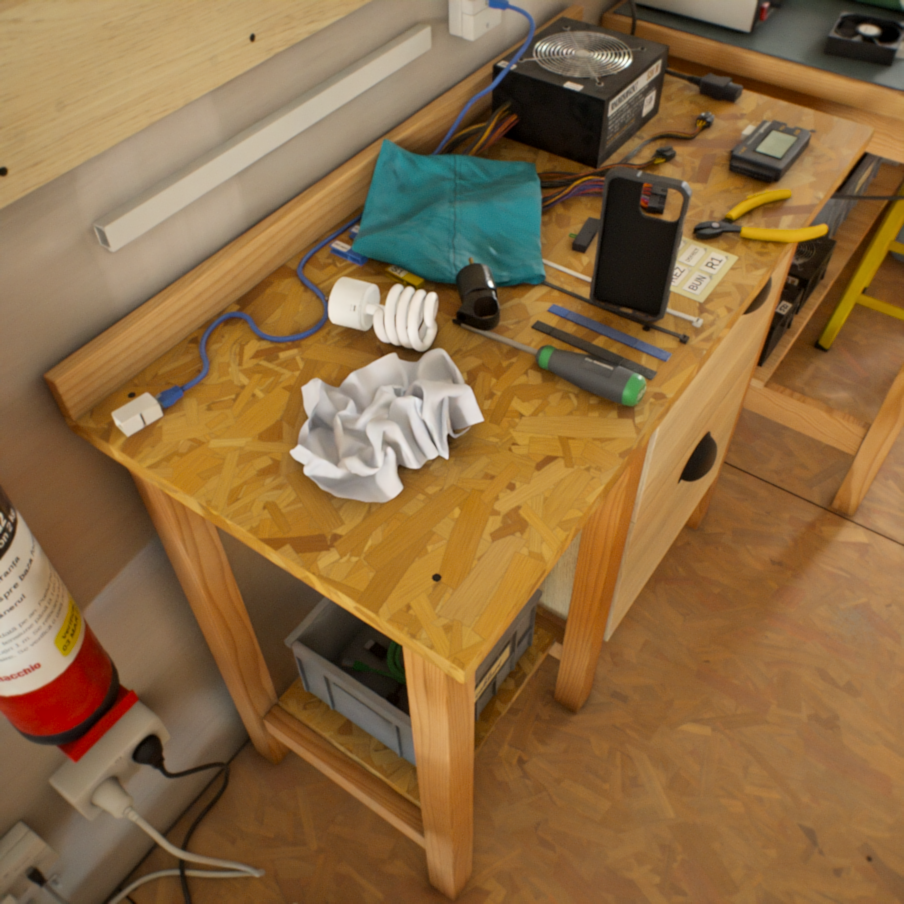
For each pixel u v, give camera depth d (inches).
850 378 76.46
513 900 49.62
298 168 36.47
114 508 36.22
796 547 65.01
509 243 36.53
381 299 35.09
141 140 29.44
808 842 51.44
